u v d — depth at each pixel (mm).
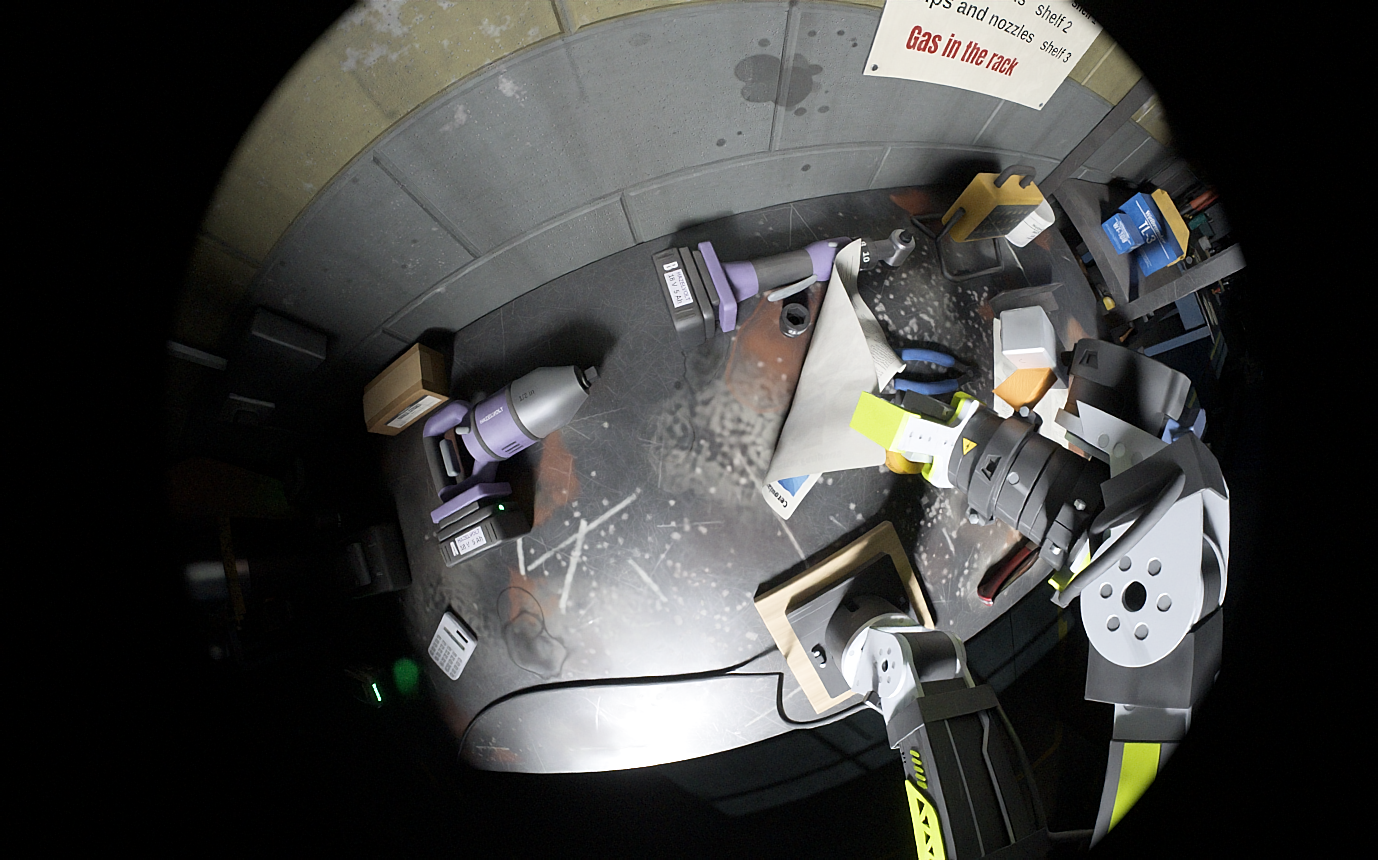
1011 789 87
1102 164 351
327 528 334
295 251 148
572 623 372
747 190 401
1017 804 76
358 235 194
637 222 400
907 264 430
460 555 313
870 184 444
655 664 364
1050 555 113
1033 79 187
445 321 396
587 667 363
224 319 113
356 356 334
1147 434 62
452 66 116
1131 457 70
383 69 82
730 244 435
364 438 408
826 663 330
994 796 90
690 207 403
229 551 270
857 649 270
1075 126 257
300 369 236
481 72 136
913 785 126
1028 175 256
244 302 129
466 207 253
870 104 277
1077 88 172
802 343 414
